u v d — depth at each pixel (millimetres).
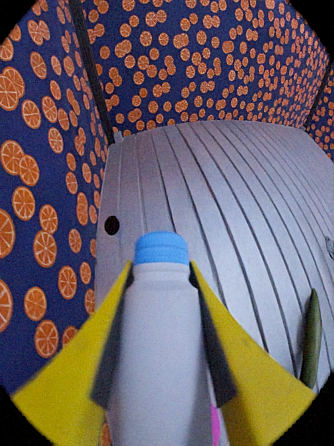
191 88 370
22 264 72
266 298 159
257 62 284
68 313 119
